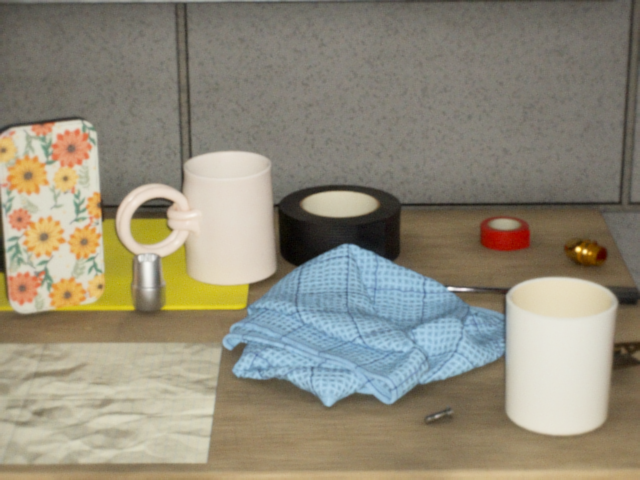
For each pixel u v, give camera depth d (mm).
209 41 1623
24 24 1617
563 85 1639
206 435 1214
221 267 1475
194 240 1478
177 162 1668
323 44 1624
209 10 1612
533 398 1205
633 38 1622
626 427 1224
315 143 1661
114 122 1653
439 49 1626
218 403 1266
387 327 1314
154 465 1173
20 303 1420
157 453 1188
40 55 1628
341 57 1629
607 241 1593
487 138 1659
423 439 1208
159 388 1290
